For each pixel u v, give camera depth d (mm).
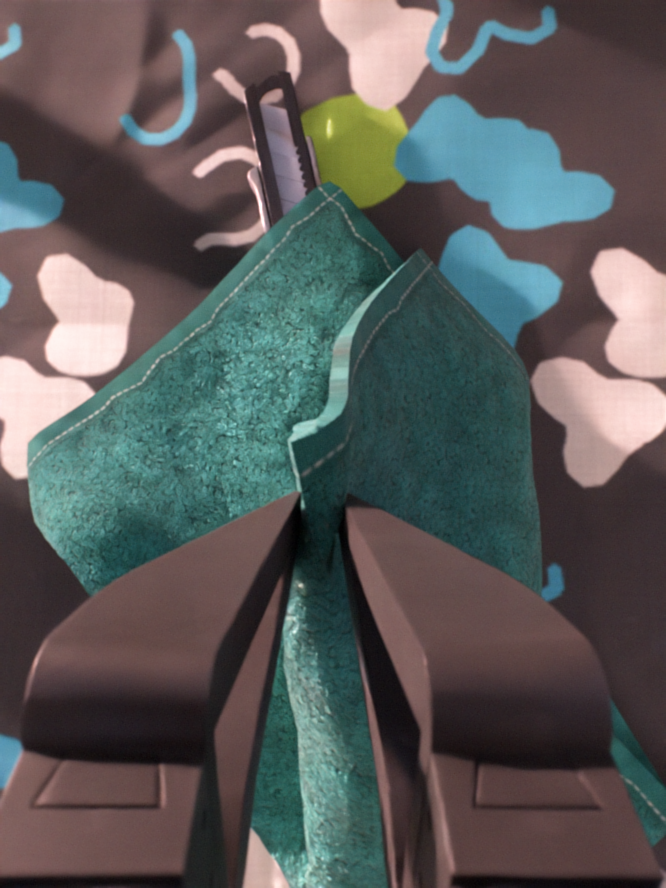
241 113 264
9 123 271
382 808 102
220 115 265
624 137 253
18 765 67
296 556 141
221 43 268
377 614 99
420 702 73
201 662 70
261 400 242
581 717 69
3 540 254
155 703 68
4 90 272
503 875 59
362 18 265
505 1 261
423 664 70
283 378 240
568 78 256
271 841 217
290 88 255
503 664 70
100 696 68
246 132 263
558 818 63
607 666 235
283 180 253
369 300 178
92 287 262
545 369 246
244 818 97
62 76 271
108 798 65
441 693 69
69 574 251
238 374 247
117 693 69
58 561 252
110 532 227
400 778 98
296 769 217
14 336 262
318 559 132
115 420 250
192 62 268
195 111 266
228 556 100
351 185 258
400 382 178
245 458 241
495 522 199
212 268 259
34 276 264
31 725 68
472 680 69
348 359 147
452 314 211
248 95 256
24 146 269
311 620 146
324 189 246
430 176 256
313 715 162
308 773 175
